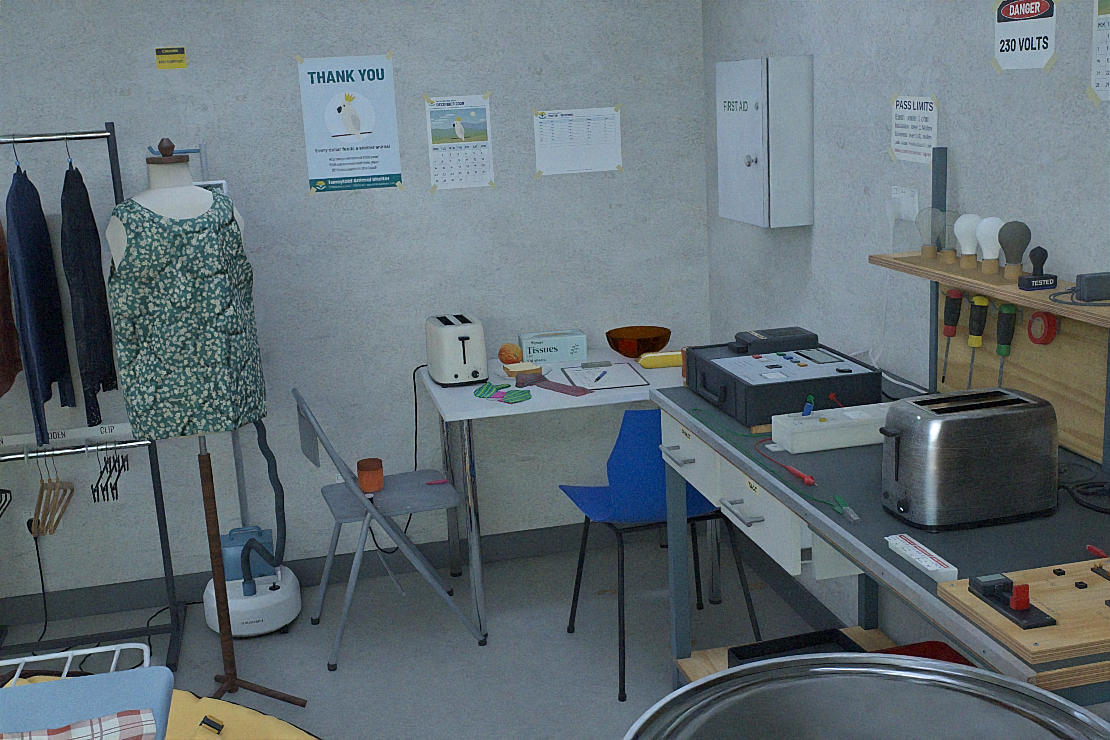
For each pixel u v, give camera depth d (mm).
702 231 4320
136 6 3761
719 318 4295
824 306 3443
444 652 3702
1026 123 2438
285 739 2857
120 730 1544
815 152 3399
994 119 2544
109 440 4013
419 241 4104
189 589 4163
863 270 3189
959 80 2658
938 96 2748
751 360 2841
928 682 1509
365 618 3972
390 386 4185
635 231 4265
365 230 4057
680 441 2860
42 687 1673
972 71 2606
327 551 4257
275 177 3958
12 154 3769
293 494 4188
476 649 3710
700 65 4194
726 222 4132
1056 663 1545
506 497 4363
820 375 2667
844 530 2029
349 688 3508
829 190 3338
